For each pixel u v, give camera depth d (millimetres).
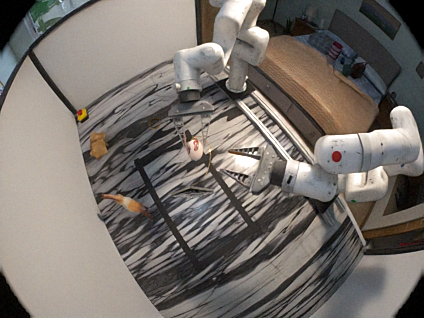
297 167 358
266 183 387
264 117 954
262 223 753
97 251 526
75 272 328
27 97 374
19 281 91
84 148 875
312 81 1313
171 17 835
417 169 206
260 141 899
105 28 635
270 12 2552
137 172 829
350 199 488
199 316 583
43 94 536
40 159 420
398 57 932
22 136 322
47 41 403
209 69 466
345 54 1578
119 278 537
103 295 370
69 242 393
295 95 1438
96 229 622
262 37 587
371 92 1374
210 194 799
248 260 692
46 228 313
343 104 1239
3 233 117
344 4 1174
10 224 159
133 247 699
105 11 535
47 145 501
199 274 667
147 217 754
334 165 268
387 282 295
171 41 1016
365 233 1185
